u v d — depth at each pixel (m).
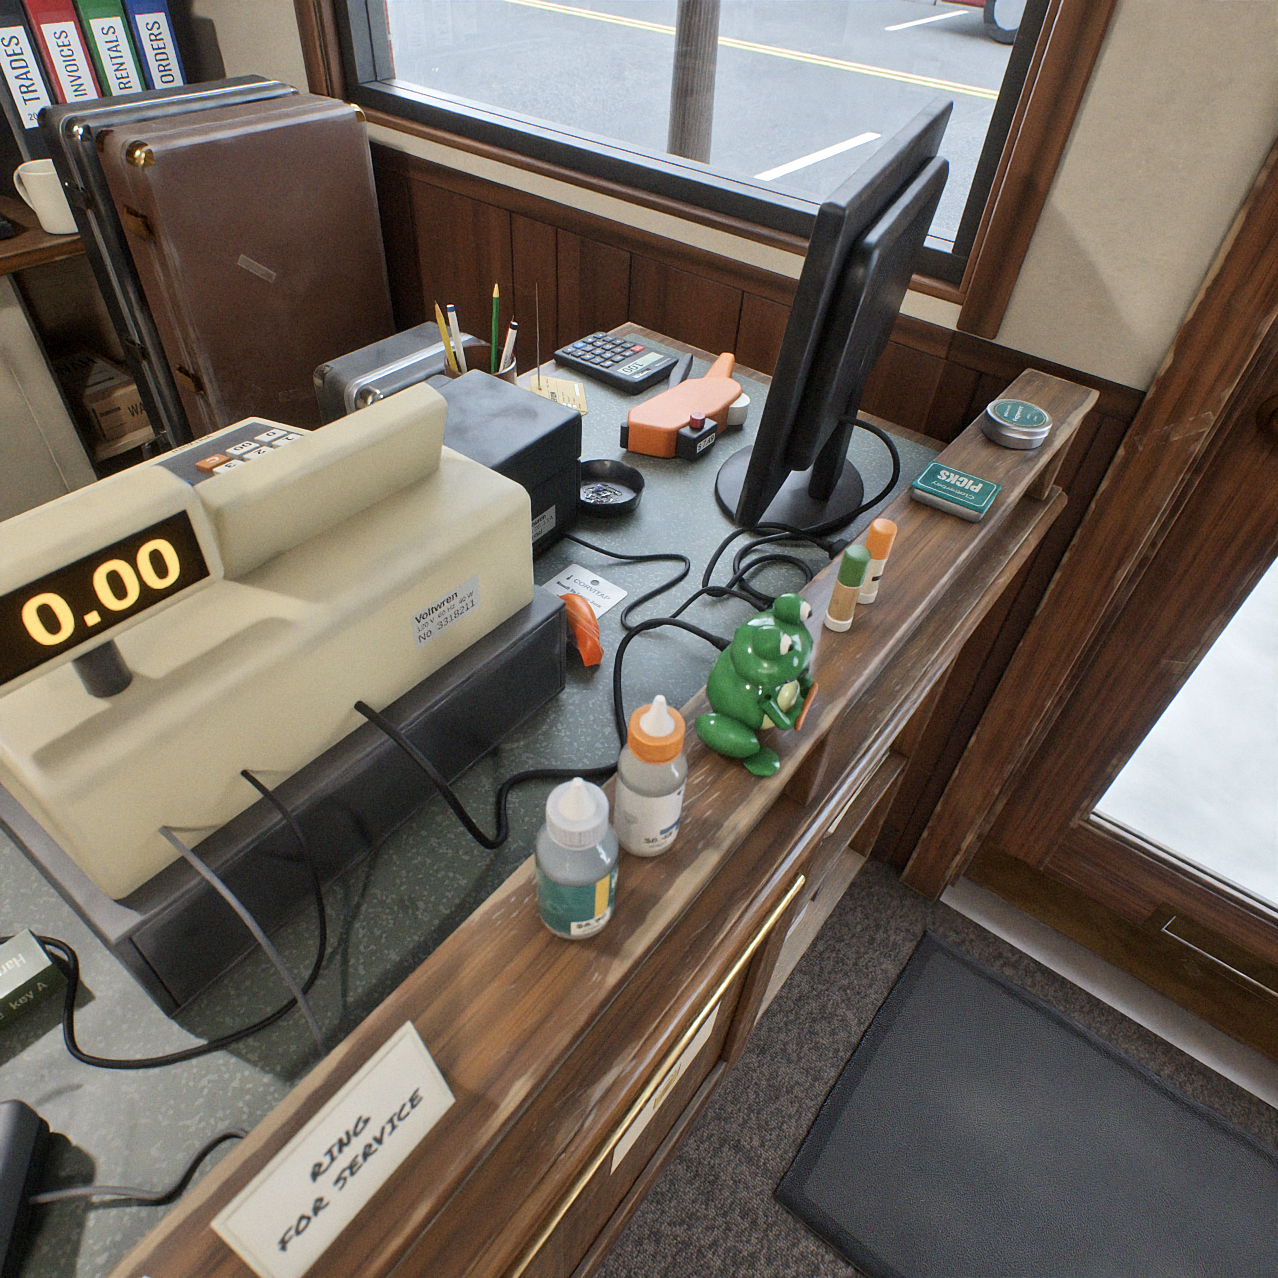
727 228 1.191
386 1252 0.339
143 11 1.477
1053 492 1.003
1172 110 0.834
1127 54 0.832
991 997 1.502
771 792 0.513
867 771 0.705
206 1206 0.347
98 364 1.800
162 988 0.494
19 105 1.401
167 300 1.316
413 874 0.601
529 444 0.764
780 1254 1.220
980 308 1.030
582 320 1.443
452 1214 0.459
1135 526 1.037
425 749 0.597
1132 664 1.219
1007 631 1.253
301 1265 0.330
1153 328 0.939
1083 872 1.475
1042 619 1.179
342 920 0.573
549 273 1.434
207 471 0.679
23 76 1.389
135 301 1.395
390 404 0.539
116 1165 0.465
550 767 0.674
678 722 0.422
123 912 0.459
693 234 1.228
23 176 1.391
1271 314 0.849
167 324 1.360
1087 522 1.070
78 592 0.387
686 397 1.033
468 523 0.561
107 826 0.434
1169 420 0.954
